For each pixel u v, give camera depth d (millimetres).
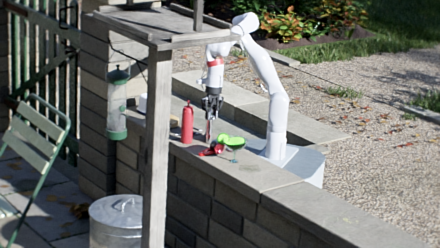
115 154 4669
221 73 4053
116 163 4655
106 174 4672
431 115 6169
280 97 4340
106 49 4459
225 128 6025
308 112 6151
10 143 3817
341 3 8258
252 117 6013
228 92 6428
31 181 5000
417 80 7057
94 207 4031
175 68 6953
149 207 3120
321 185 4561
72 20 4822
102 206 4032
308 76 6983
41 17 5037
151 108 3008
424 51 7953
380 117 6151
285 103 4347
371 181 5066
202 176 4057
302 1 8822
